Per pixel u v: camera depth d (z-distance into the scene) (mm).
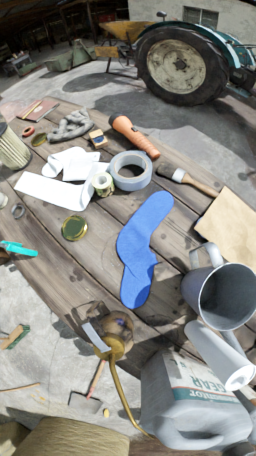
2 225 417
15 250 315
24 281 1206
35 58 3786
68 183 435
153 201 397
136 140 413
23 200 434
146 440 519
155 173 424
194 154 1428
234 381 103
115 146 460
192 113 1613
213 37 560
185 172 405
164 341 308
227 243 355
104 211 404
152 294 343
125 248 363
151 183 416
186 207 392
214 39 583
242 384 89
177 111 1631
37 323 1101
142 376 244
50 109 545
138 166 432
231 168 1365
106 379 934
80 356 1009
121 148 456
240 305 221
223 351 162
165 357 257
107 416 739
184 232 375
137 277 352
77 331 328
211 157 1410
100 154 453
